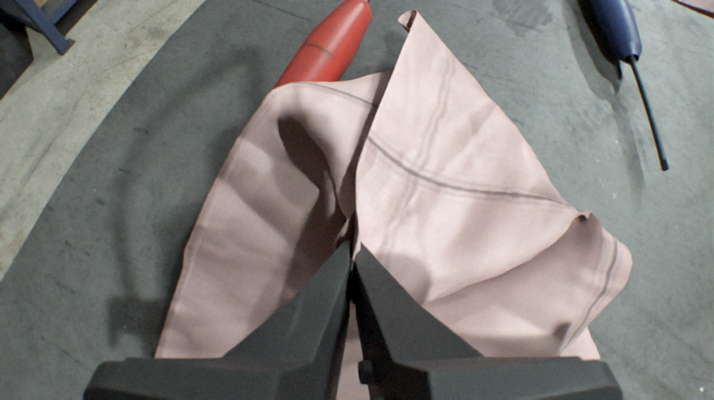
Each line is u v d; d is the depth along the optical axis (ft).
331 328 0.288
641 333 0.515
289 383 0.182
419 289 0.431
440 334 0.255
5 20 4.741
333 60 0.615
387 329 0.262
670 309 0.524
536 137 0.636
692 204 0.585
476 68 0.687
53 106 4.347
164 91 0.691
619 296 0.538
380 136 0.473
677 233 0.568
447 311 0.472
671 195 0.592
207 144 0.648
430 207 0.478
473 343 0.439
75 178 0.636
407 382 0.199
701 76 0.687
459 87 0.552
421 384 0.174
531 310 0.427
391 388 0.240
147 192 0.621
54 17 4.239
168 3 4.854
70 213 0.612
